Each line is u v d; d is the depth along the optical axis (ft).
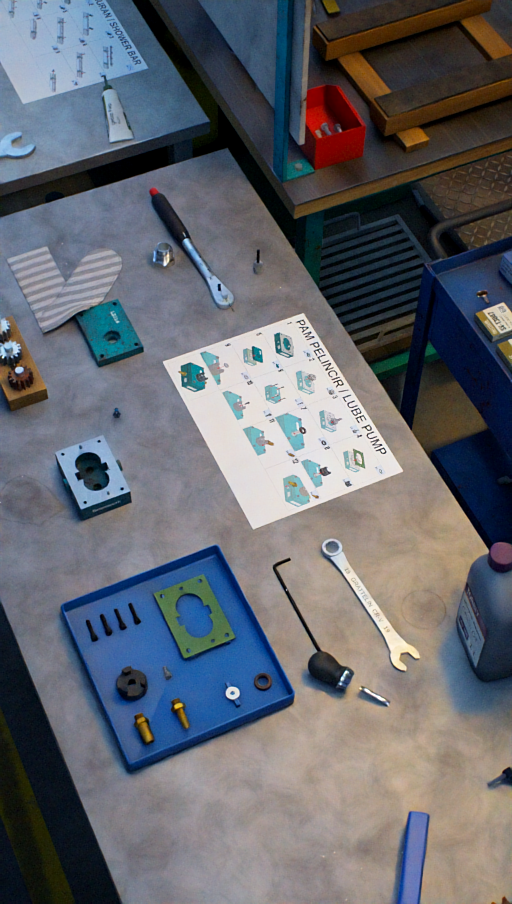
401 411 8.967
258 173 11.213
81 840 8.682
